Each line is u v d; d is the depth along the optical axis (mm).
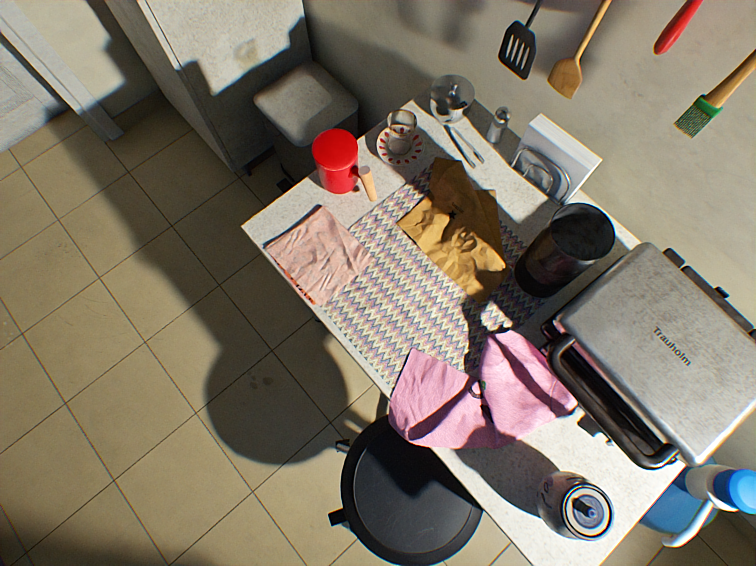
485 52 928
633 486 749
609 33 694
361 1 1147
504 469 759
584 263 674
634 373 692
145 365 1568
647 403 679
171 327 1611
